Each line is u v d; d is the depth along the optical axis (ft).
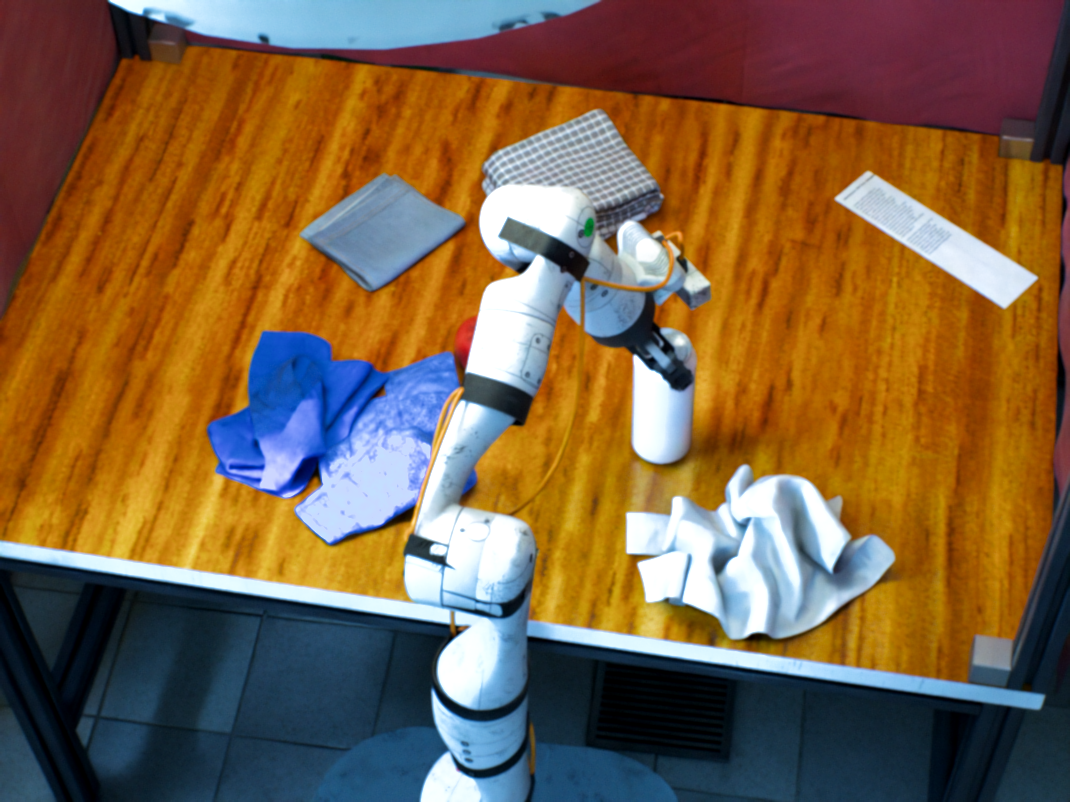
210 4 2.344
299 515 6.924
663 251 6.236
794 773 8.898
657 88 8.205
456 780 6.593
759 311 7.485
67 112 7.950
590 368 7.329
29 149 7.608
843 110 8.118
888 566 6.686
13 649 7.613
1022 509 6.902
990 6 7.549
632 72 8.149
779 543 6.609
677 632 6.620
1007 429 7.119
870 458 7.051
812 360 7.333
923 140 8.036
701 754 8.949
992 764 6.935
